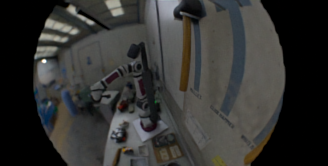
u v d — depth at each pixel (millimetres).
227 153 80
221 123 143
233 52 102
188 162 287
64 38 3169
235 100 108
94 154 606
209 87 196
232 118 109
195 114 283
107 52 1789
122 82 2169
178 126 579
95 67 1815
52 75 3513
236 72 104
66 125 871
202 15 148
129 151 397
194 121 291
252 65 63
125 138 530
